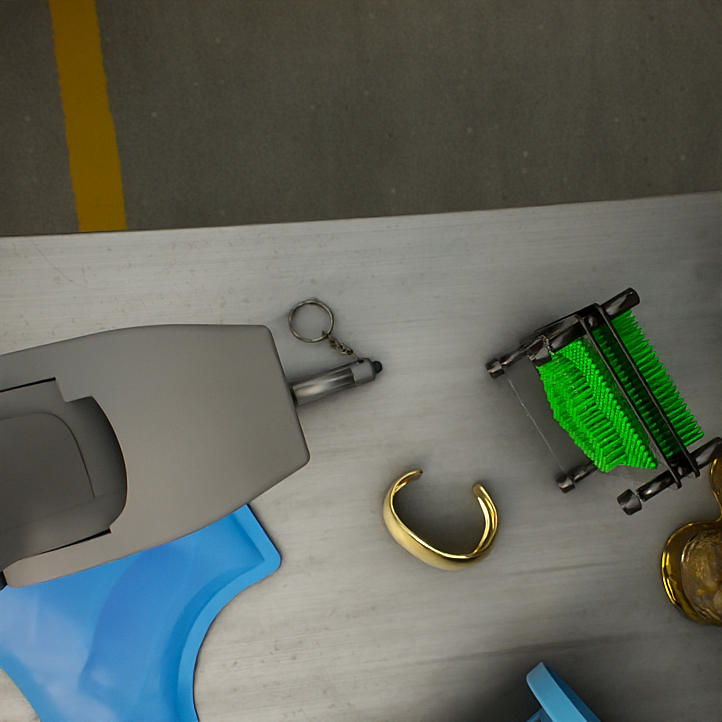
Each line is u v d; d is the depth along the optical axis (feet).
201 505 1.050
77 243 1.544
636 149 4.009
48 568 1.009
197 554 1.573
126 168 3.739
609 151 3.994
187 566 1.571
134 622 1.559
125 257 1.555
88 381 1.000
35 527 0.944
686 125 4.033
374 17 3.842
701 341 1.693
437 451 1.637
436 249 1.622
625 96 3.993
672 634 1.709
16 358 0.977
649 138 4.014
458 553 1.650
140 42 3.728
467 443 1.644
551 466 1.666
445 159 3.903
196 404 1.049
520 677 1.674
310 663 1.623
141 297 1.561
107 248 1.551
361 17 3.835
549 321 1.654
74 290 1.547
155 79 3.740
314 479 1.611
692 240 1.683
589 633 1.688
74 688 1.556
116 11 3.712
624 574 1.692
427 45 3.874
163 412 1.030
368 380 1.582
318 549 1.617
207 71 3.764
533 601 1.672
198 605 1.579
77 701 1.559
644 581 1.698
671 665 1.711
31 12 3.674
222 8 3.763
